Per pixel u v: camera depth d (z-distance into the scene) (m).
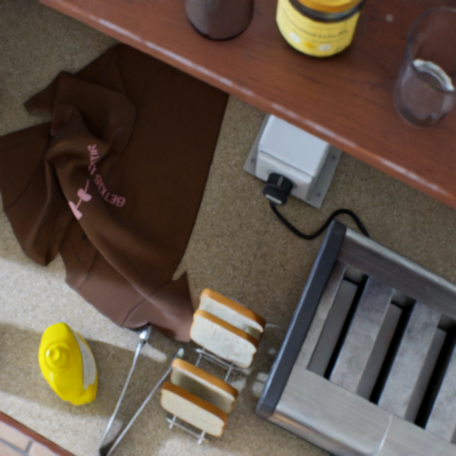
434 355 1.085
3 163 1.289
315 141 1.172
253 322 1.132
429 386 1.091
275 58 0.770
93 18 0.781
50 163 1.258
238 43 0.773
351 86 0.764
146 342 1.230
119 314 1.236
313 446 1.196
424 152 0.750
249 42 0.773
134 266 1.244
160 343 1.230
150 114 1.308
